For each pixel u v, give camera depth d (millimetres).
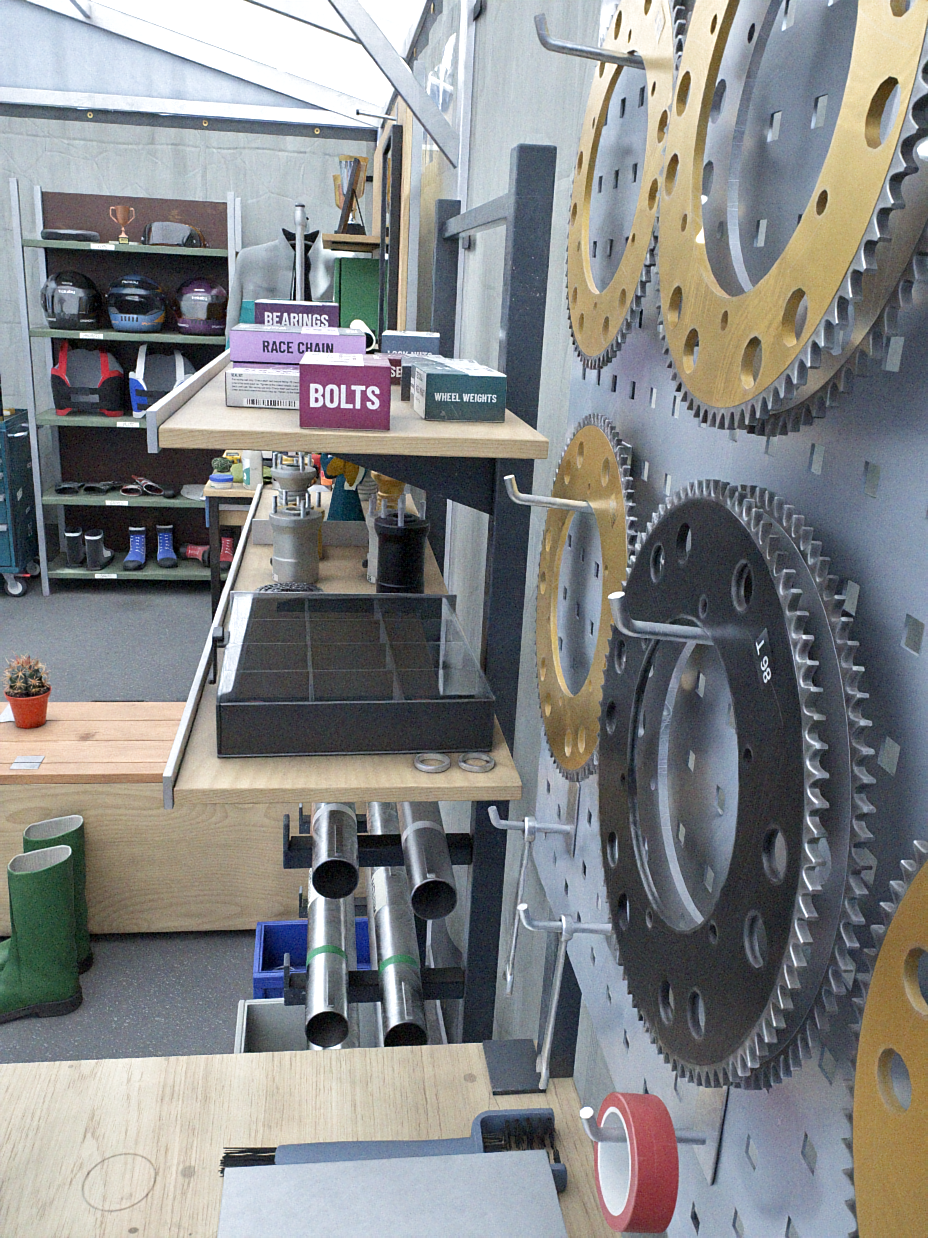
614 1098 456
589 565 660
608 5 627
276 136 4892
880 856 314
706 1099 447
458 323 2005
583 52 512
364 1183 668
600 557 634
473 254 1899
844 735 296
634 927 427
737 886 330
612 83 549
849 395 335
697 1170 463
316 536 1451
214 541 3396
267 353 994
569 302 613
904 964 262
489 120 1712
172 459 5250
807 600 322
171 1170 764
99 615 4751
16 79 4695
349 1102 835
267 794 876
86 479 5231
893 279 264
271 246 4132
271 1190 659
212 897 2449
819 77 357
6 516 4771
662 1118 439
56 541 5370
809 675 294
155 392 4812
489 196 1726
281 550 1437
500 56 1645
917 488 296
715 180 390
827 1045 345
